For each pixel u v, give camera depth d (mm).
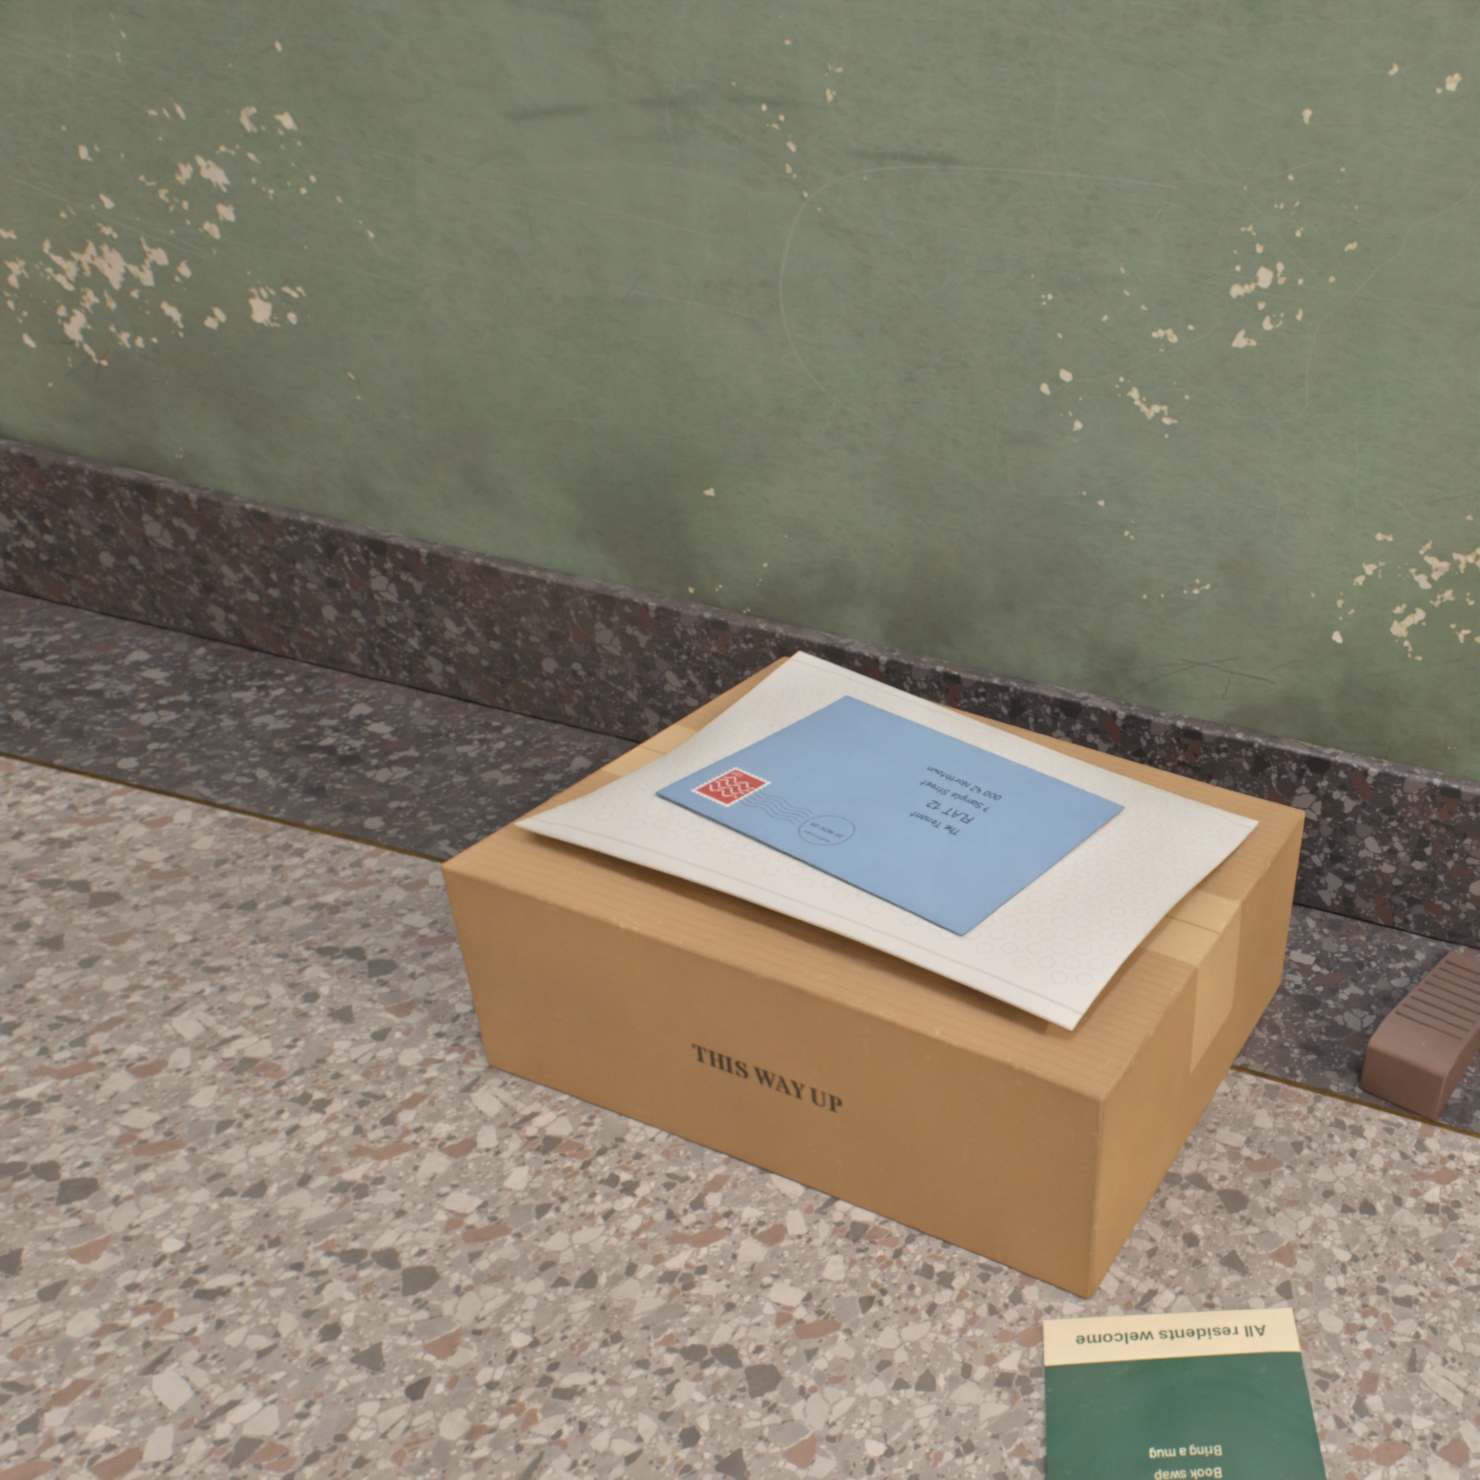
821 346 741
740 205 716
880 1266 593
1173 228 662
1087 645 785
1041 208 674
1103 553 754
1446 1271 616
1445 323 649
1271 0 607
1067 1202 562
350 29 731
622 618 851
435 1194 609
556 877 607
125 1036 670
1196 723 780
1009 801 646
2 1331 553
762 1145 621
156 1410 530
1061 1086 532
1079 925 581
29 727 858
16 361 893
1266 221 649
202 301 836
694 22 680
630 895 601
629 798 633
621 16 689
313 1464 516
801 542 804
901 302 717
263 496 895
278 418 862
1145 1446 536
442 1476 514
